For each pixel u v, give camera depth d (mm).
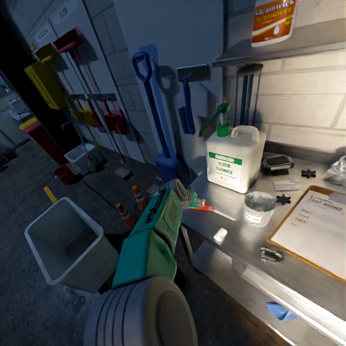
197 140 1186
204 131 1092
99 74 1505
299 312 504
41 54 1886
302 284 505
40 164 4186
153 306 166
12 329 1646
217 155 717
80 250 1841
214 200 798
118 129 1825
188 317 196
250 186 783
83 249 1836
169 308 178
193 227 743
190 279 1418
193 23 746
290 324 931
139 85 1238
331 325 468
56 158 3640
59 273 1329
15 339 1573
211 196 818
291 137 775
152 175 2145
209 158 762
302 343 874
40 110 2943
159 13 819
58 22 1431
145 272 207
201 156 1263
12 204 3310
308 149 744
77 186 2956
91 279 1367
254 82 739
